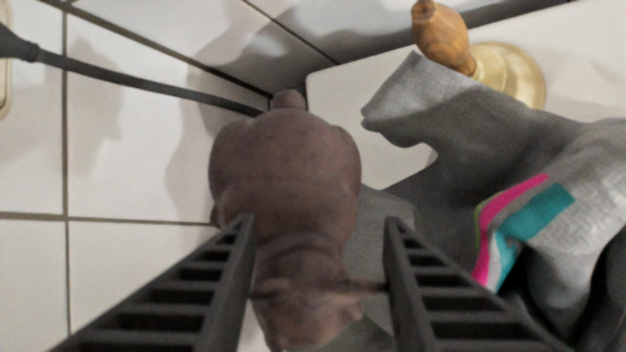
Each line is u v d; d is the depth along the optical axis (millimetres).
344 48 464
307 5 380
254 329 482
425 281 122
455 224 317
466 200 312
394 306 131
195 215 434
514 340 104
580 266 216
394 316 130
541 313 277
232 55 457
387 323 250
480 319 103
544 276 233
